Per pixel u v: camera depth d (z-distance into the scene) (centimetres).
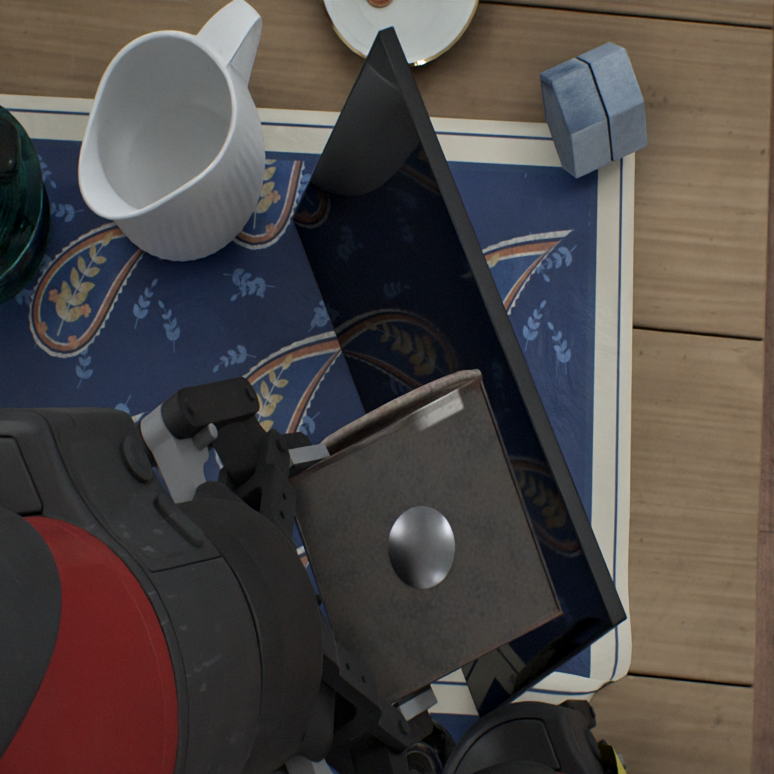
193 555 47.6
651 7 104.2
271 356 100.5
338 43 104.0
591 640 82.1
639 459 99.3
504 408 83.8
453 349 87.1
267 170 102.5
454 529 63.2
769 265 182.1
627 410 99.8
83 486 45.8
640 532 98.5
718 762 96.2
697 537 98.5
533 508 83.9
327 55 103.8
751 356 100.3
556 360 100.3
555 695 96.8
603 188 102.2
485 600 62.9
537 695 96.8
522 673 89.9
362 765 60.4
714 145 102.6
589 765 72.0
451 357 87.6
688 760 96.2
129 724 41.4
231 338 100.7
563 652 85.1
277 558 52.2
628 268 101.3
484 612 62.9
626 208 102.0
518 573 62.9
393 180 88.2
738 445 99.4
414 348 91.2
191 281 101.4
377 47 85.8
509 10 104.3
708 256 101.4
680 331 100.8
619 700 96.8
